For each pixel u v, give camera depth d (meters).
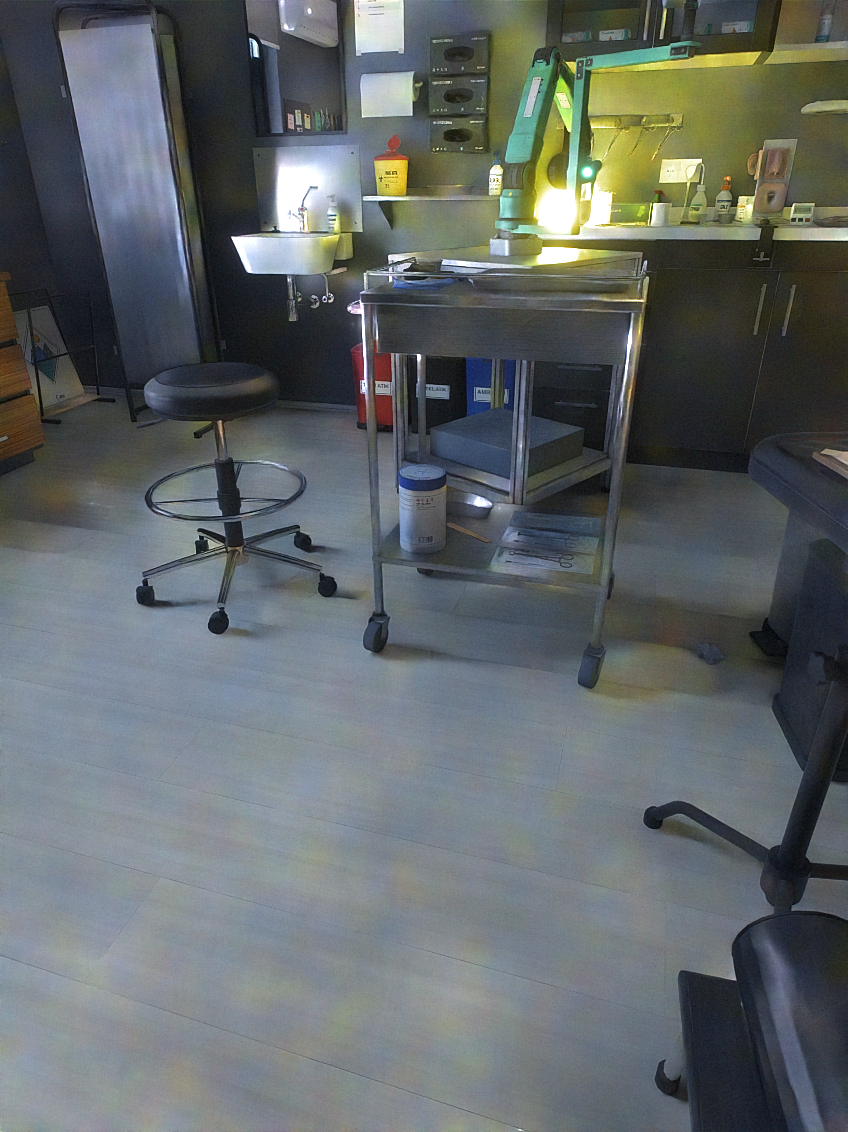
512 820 1.328
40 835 1.308
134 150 3.007
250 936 1.127
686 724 1.558
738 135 2.764
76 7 2.875
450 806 1.359
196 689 1.685
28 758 1.486
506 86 2.912
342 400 3.740
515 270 1.629
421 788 1.400
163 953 1.104
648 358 2.747
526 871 1.229
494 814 1.341
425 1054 0.971
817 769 0.980
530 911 1.161
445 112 2.950
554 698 1.642
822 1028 0.662
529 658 1.781
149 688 1.690
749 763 1.452
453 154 3.078
